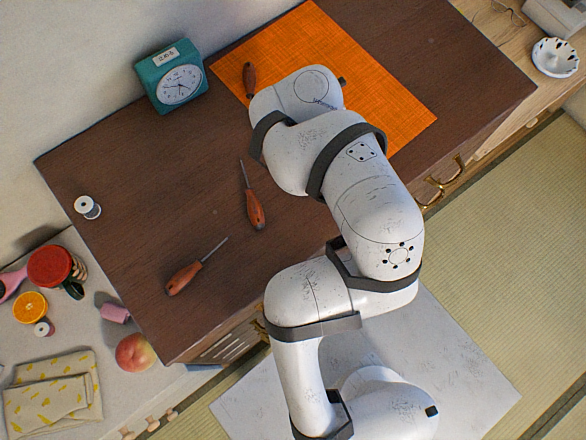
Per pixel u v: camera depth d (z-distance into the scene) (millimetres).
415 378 808
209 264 761
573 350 1769
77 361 949
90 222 777
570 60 1328
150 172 811
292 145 483
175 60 758
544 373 1738
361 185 426
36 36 624
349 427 508
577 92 2008
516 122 1285
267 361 809
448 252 1879
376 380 699
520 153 2038
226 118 851
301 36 914
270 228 785
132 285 746
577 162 2033
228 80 875
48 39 640
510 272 1860
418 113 866
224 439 1628
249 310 831
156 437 1622
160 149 826
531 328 1791
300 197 805
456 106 876
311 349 472
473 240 1899
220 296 745
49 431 920
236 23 872
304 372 471
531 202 1963
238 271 759
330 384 800
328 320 456
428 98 879
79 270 966
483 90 890
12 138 743
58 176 802
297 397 482
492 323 1792
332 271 466
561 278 1860
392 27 931
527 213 1946
